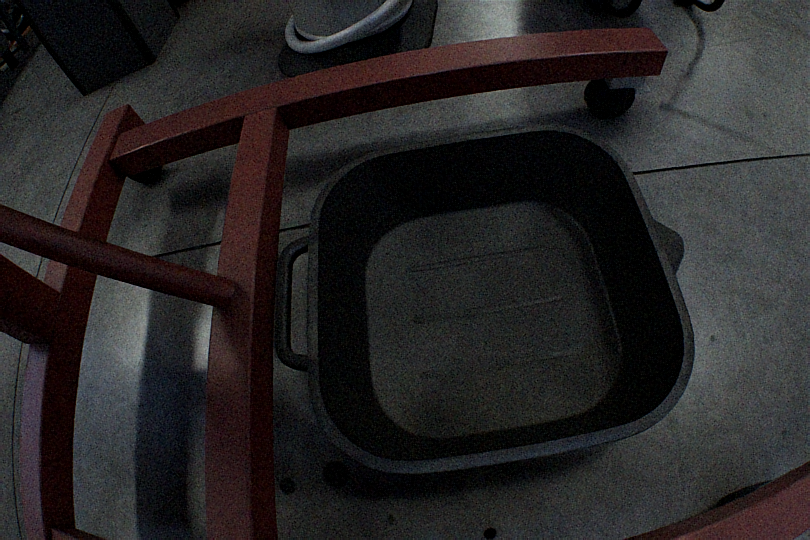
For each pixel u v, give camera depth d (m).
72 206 0.492
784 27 0.718
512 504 0.397
